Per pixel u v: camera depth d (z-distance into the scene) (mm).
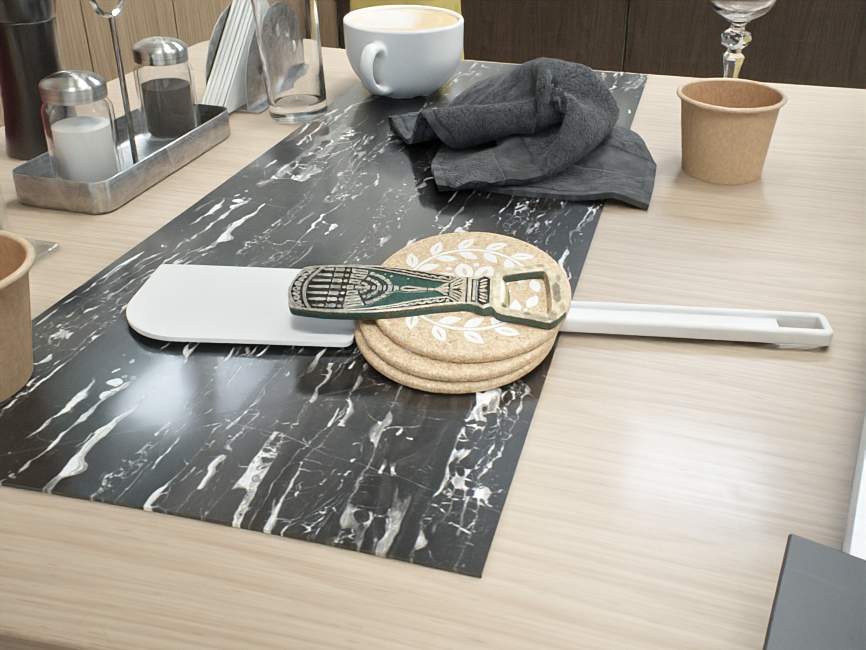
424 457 369
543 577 318
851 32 2158
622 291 498
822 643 242
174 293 475
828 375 430
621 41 2295
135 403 400
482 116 640
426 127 667
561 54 2347
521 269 453
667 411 402
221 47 770
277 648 292
